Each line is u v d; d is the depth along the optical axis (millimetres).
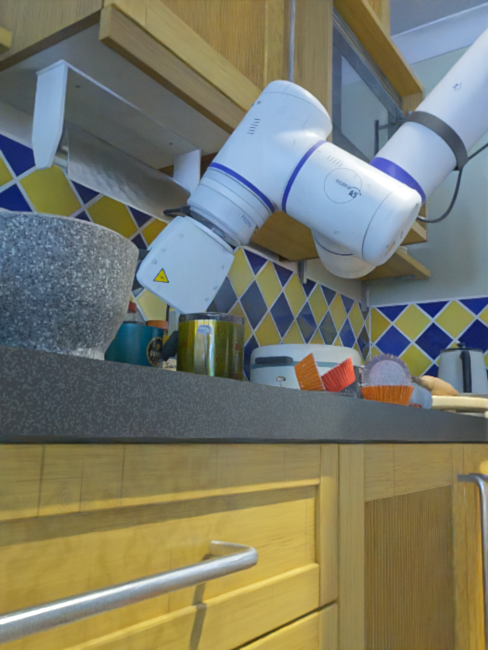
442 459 830
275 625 453
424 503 767
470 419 922
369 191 684
